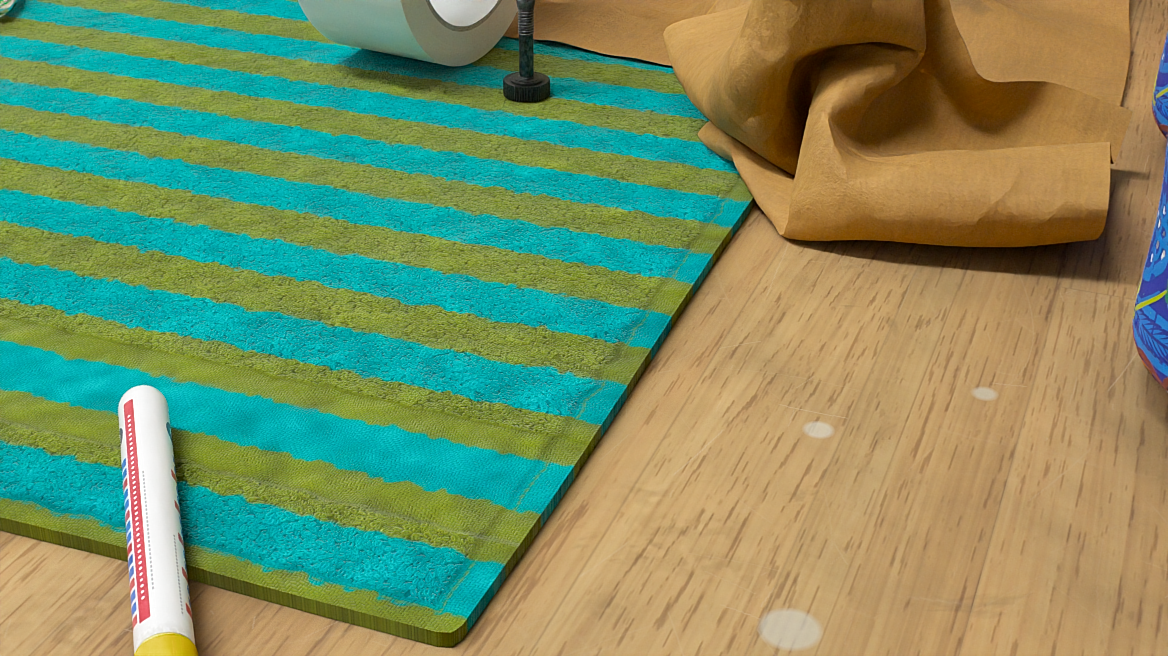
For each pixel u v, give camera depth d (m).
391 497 0.387
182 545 0.358
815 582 0.367
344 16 0.604
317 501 0.385
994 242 0.492
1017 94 0.546
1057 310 0.476
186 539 0.372
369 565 0.365
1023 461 0.409
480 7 0.643
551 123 0.586
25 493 0.388
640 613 0.357
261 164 0.554
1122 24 0.688
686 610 0.358
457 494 0.388
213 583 0.364
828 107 0.505
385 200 0.529
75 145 0.567
